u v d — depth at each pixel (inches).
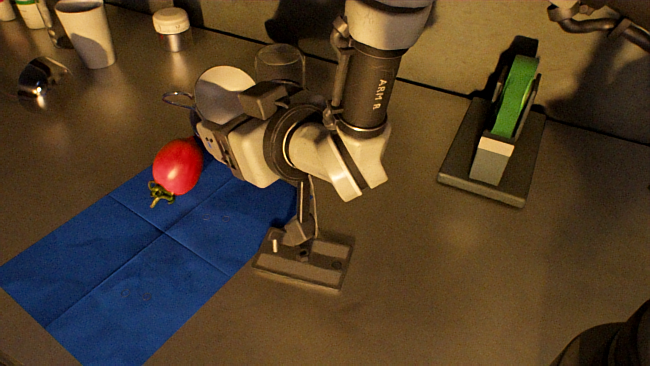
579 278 19.00
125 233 20.37
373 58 10.56
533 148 23.95
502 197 21.69
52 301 17.87
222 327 17.20
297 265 19.05
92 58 29.74
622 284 18.82
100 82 29.22
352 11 9.85
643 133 25.61
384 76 10.94
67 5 29.11
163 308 17.72
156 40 33.36
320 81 29.67
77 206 21.51
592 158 24.53
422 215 21.41
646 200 22.32
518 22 24.85
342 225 20.90
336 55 31.56
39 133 25.40
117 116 26.64
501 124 20.90
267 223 20.91
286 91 15.75
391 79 11.17
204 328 17.16
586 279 18.97
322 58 32.25
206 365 16.15
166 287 18.40
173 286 18.44
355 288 18.51
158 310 17.66
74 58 31.35
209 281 18.63
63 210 21.32
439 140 25.45
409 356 16.49
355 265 19.32
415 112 27.34
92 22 28.17
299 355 16.46
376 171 13.09
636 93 24.45
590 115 26.30
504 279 18.92
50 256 19.41
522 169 22.76
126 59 31.35
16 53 31.73
